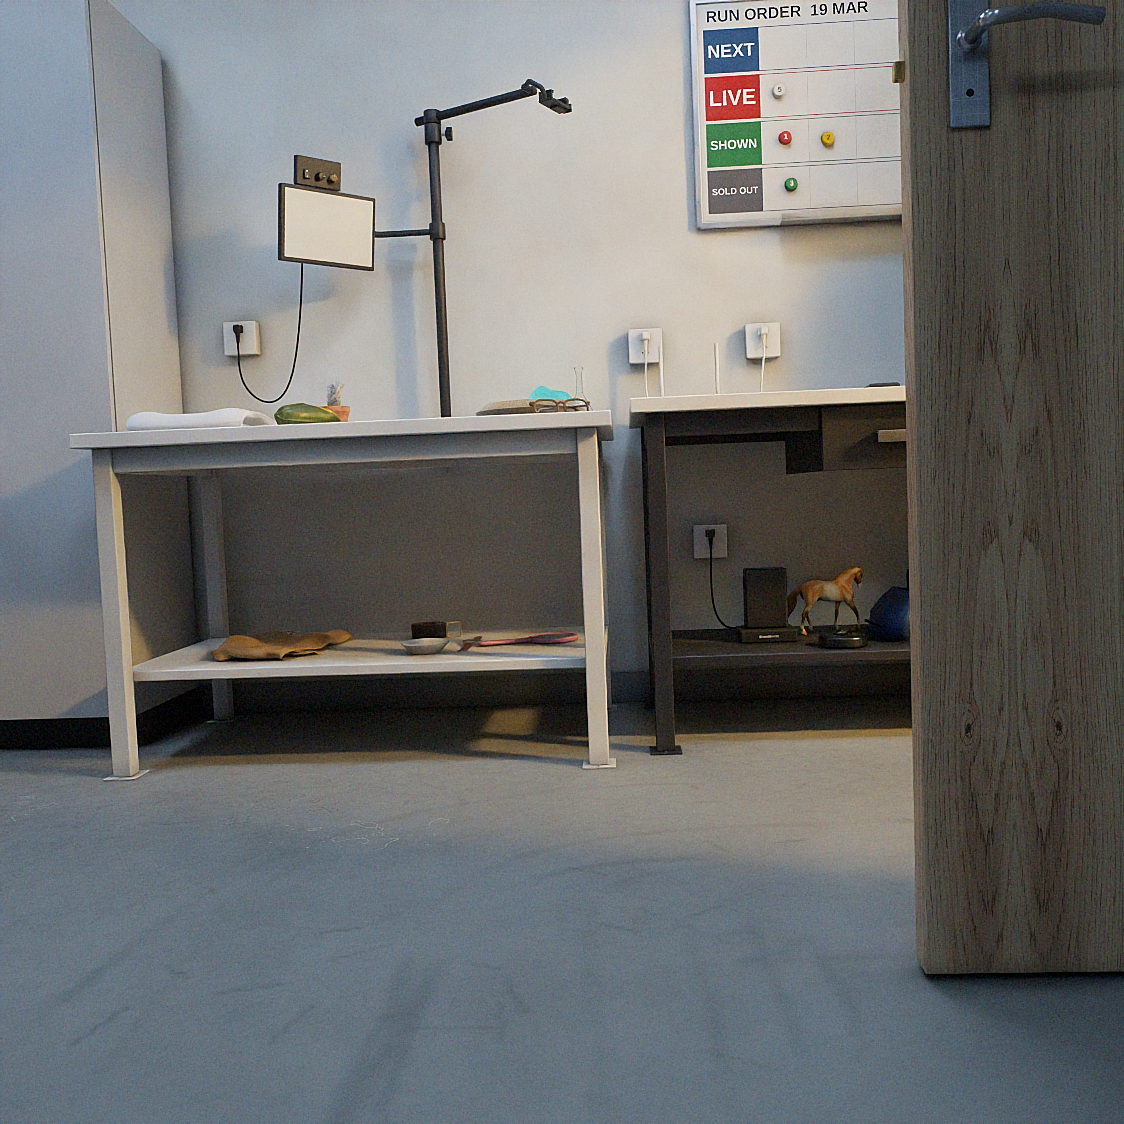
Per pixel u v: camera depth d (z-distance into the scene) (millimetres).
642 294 2778
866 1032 1092
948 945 1193
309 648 2417
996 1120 934
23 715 2506
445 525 2845
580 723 2603
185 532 2834
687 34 2730
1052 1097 965
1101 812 1174
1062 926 1184
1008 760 1176
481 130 2774
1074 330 1143
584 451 2145
